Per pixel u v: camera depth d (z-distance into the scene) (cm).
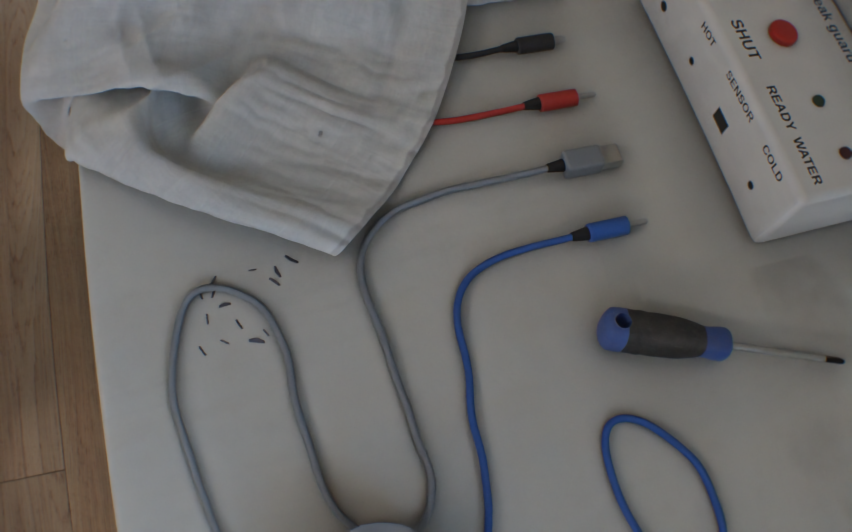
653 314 37.1
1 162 124.7
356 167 41.3
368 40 44.4
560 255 40.2
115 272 38.4
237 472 34.9
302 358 37.3
